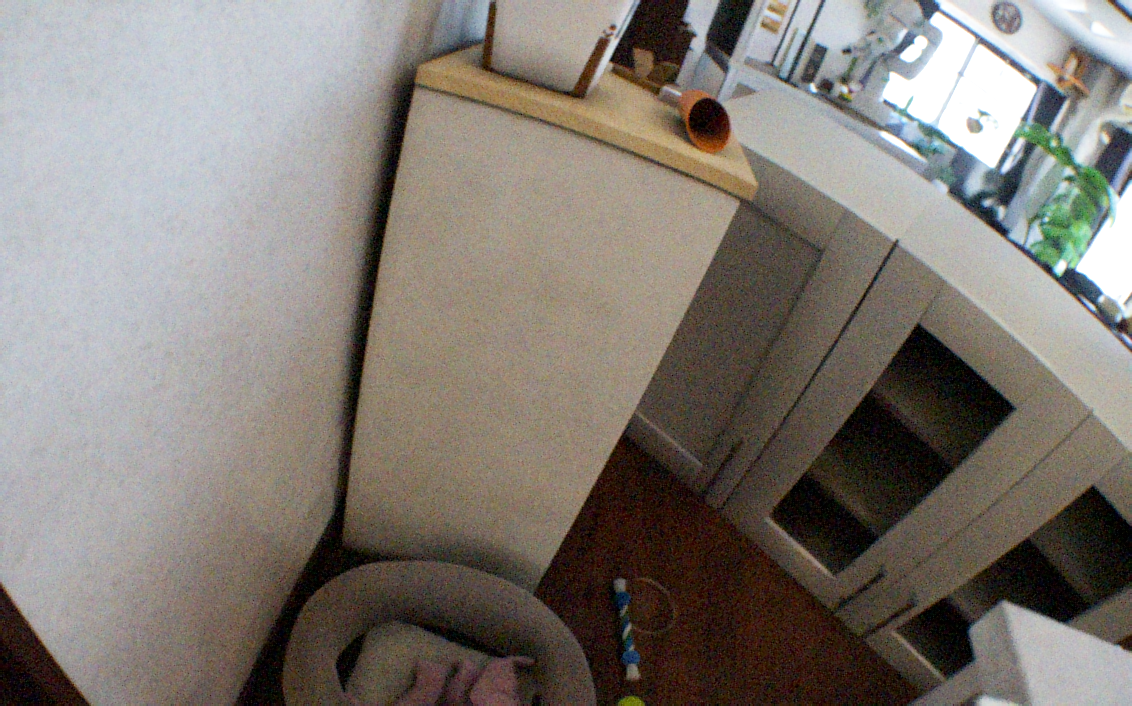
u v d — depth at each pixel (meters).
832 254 0.827
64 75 0.179
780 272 0.923
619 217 0.581
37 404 0.248
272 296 0.491
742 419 1.159
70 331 0.256
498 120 0.541
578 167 0.556
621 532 1.250
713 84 4.639
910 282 0.752
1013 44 3.300
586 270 0.629
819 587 1.236
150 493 0.396
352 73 0.446
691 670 1.064
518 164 0.567
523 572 0.987
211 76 0.277
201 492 0.485
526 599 0.907
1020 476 0.749
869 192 0.815
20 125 0.170
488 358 0.731
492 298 0.676
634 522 1.278
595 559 1.186
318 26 0.356
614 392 0.722
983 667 0.200
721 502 1.336
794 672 1.111
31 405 0.243
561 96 0.546
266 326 0.503
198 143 0.298
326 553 1.035
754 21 1.446
